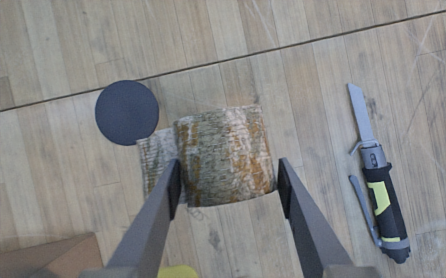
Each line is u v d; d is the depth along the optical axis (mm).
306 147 420
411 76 407
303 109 418
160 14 424
